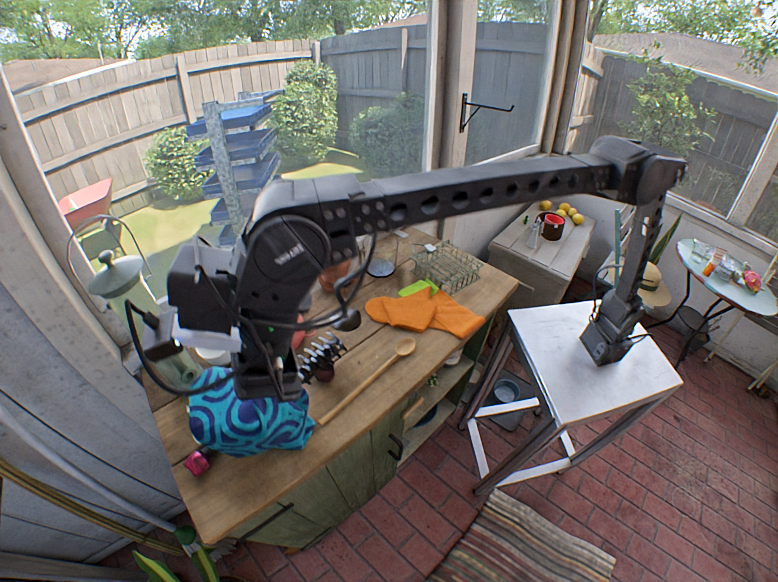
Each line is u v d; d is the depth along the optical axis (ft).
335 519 2.421
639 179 0.805
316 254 0.661
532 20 3.536
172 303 0.684
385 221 0.758
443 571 2.377
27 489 1.079
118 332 1.675
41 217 1.072
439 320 2.061
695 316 3.535
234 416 1.093
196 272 0.688
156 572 1.321
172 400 1.548
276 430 1.131
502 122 4.253
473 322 1.988
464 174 0.778
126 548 2.238
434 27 2.368
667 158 0.780
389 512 3.003
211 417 1.084
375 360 1.832
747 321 3.480
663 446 3.077
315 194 0.650
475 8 2.296
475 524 2.783
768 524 1.642
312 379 1.722
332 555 2.581
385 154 2.909
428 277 2.458
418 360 1.823
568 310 2.409
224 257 0.778
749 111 5.136
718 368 3.900
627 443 3.274
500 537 2.618
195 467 1.158
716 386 3.610
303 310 0.835
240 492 1.167
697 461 2.719
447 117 2.991
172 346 0.783
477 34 2.913
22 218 0.927
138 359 1.691
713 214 3.605
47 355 1.255
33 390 1.219
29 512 1.294
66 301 1.220
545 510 2.801
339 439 1.424
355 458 1.747
